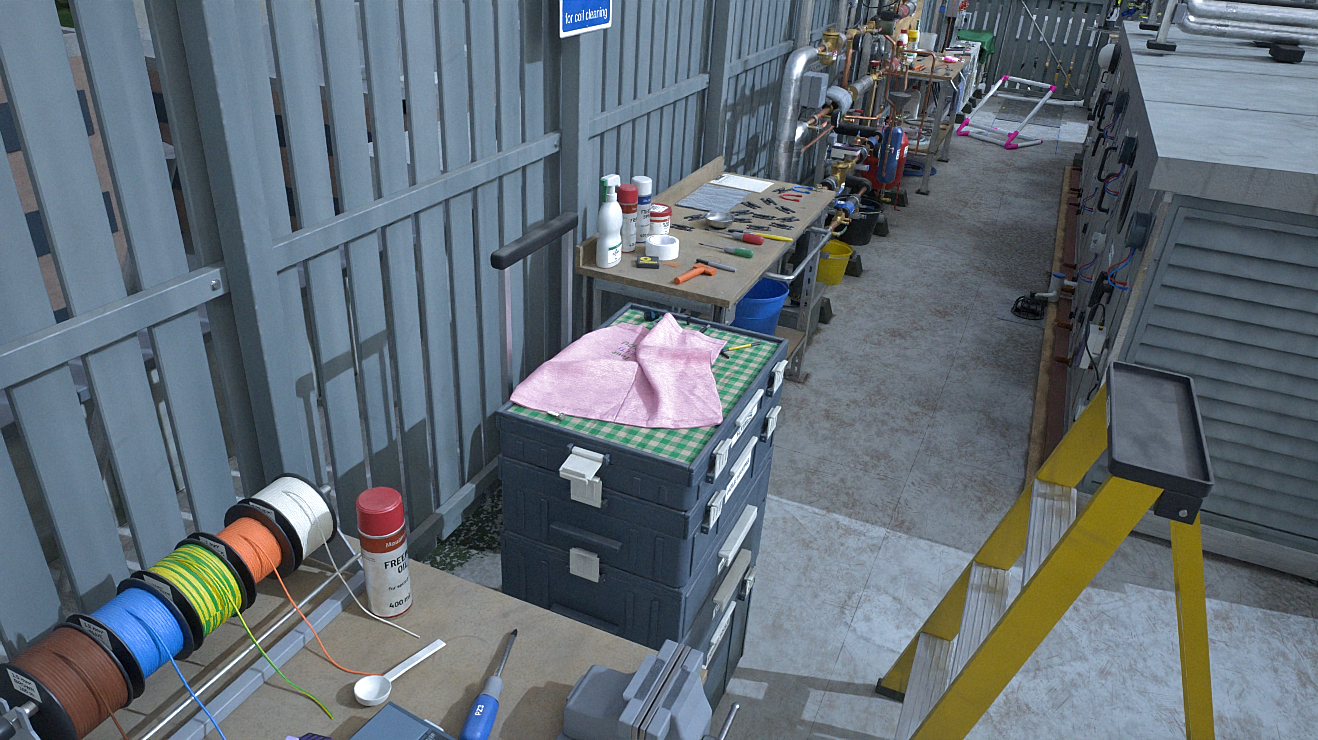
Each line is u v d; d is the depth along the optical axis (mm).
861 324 4265
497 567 2606
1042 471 1796
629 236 2659
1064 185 6648
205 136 1447
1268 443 2618
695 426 1575
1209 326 2554
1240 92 3325
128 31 1332
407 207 1989
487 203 2337
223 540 1177
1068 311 4489
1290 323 2463
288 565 1260
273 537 1241
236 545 1202
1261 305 2495
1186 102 3102
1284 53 4037
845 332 4175
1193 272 2527
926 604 2575
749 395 1684
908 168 6868
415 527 2392
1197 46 4532
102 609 1074
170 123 1445
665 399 1618
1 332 1267
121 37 1324
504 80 2273
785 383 3700
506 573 1747
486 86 2207
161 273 1484
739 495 1813
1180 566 1402
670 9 3105
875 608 2548
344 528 2111
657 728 1020
